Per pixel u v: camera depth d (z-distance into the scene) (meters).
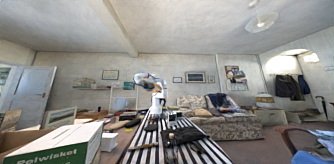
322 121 2.227
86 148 0.204
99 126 0.296
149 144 0.336
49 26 1.562
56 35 1.806
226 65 2.644
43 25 1.537
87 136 0.228
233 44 2.206
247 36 1.891
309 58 2.241
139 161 0.267
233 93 2.460
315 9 1.279
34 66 2.171
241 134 1.415
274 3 1.187
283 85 2.339
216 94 2.130
